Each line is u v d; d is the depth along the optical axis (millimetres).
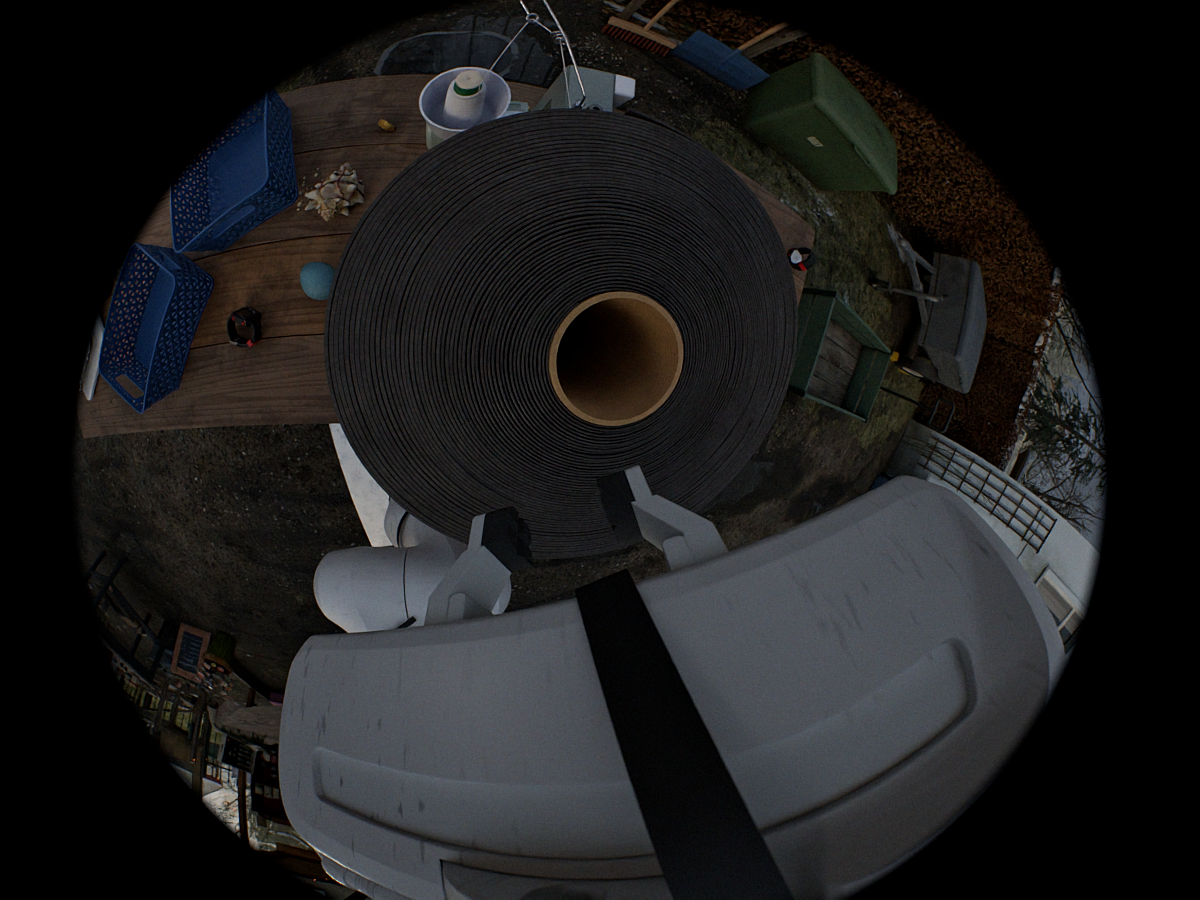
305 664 59
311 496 1157
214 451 819
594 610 55
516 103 199
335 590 259
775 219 485
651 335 193
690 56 425
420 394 140
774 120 620
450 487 173
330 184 198
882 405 2528
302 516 1181
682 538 71
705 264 149
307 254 281
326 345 109
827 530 51
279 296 294
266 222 209
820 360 1372
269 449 965
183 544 864
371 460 147
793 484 2490
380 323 115
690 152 104
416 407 143
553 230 118
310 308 332
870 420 2555
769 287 169
